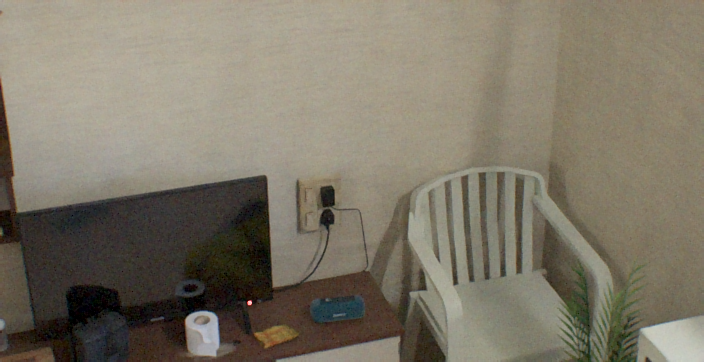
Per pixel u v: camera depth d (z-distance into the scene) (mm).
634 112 3400
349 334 3577
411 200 3783
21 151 3390
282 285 3887
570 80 3766
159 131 3502
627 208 3526
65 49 3297
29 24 3232
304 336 3569
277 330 3577
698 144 3095
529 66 3810
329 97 3631
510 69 3793
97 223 3334
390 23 3584
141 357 3474
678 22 3099
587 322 3223
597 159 3667
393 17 3578
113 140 3468
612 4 3427
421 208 3795
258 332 3556
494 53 3747
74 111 3388
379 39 3597
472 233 3900
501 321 3723
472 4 3644
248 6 3415
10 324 3631
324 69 3583
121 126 3456
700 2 2983
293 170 3706
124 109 3435
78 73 3341
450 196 3940
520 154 3955
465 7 3641
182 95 3474
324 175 3741
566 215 3943
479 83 3779
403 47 3635
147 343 3537
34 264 3328
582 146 3754
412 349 4029
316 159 3715
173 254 3458
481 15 3671
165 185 3588
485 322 3719
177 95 3469
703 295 3178
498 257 3938
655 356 2680
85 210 3304
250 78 3519
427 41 3652
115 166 3507
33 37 3252
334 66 3589
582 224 3836
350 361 3605
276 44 3497
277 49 3505
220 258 3515
